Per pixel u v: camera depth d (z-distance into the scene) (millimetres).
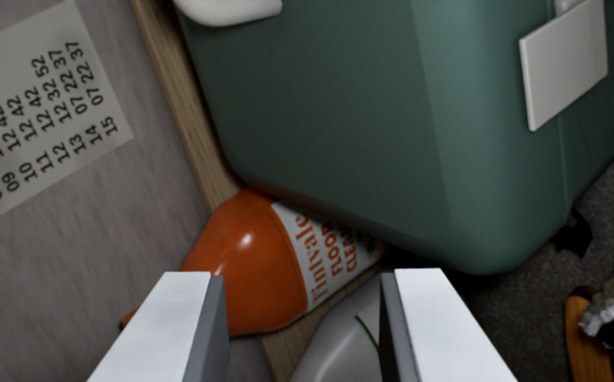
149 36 452
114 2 446
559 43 238
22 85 420
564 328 504
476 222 257
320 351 522
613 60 283
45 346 470
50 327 469
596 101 280
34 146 433
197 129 490
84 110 448
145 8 446
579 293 419
